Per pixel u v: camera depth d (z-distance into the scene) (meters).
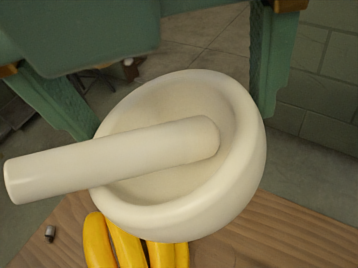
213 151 0.133
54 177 0.094
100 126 0.143
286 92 1.190
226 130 0.140
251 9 0.097
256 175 0.102
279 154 1.311
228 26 2.306
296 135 1.362
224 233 0.361
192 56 2.035
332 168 1.205
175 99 0.155
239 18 2.395
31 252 0.375
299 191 1.157
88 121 0.141
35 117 1.831
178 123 0.126
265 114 0.133
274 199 0.384
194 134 0.125
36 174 0.091
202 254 0.346
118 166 0.107
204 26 2.367
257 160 0.101
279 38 0.090
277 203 0.379
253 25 0.099
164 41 2.272
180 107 0.158
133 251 0.278
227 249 0.345
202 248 0.351
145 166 0.114
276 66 0.103
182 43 2.200
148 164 0.114
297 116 1.259
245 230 0.359
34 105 0.111
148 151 0.113
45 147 1.598
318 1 0.801
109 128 0.143
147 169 0.116
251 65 0.120
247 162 0.095
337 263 0.306
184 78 0.142
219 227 0.105
